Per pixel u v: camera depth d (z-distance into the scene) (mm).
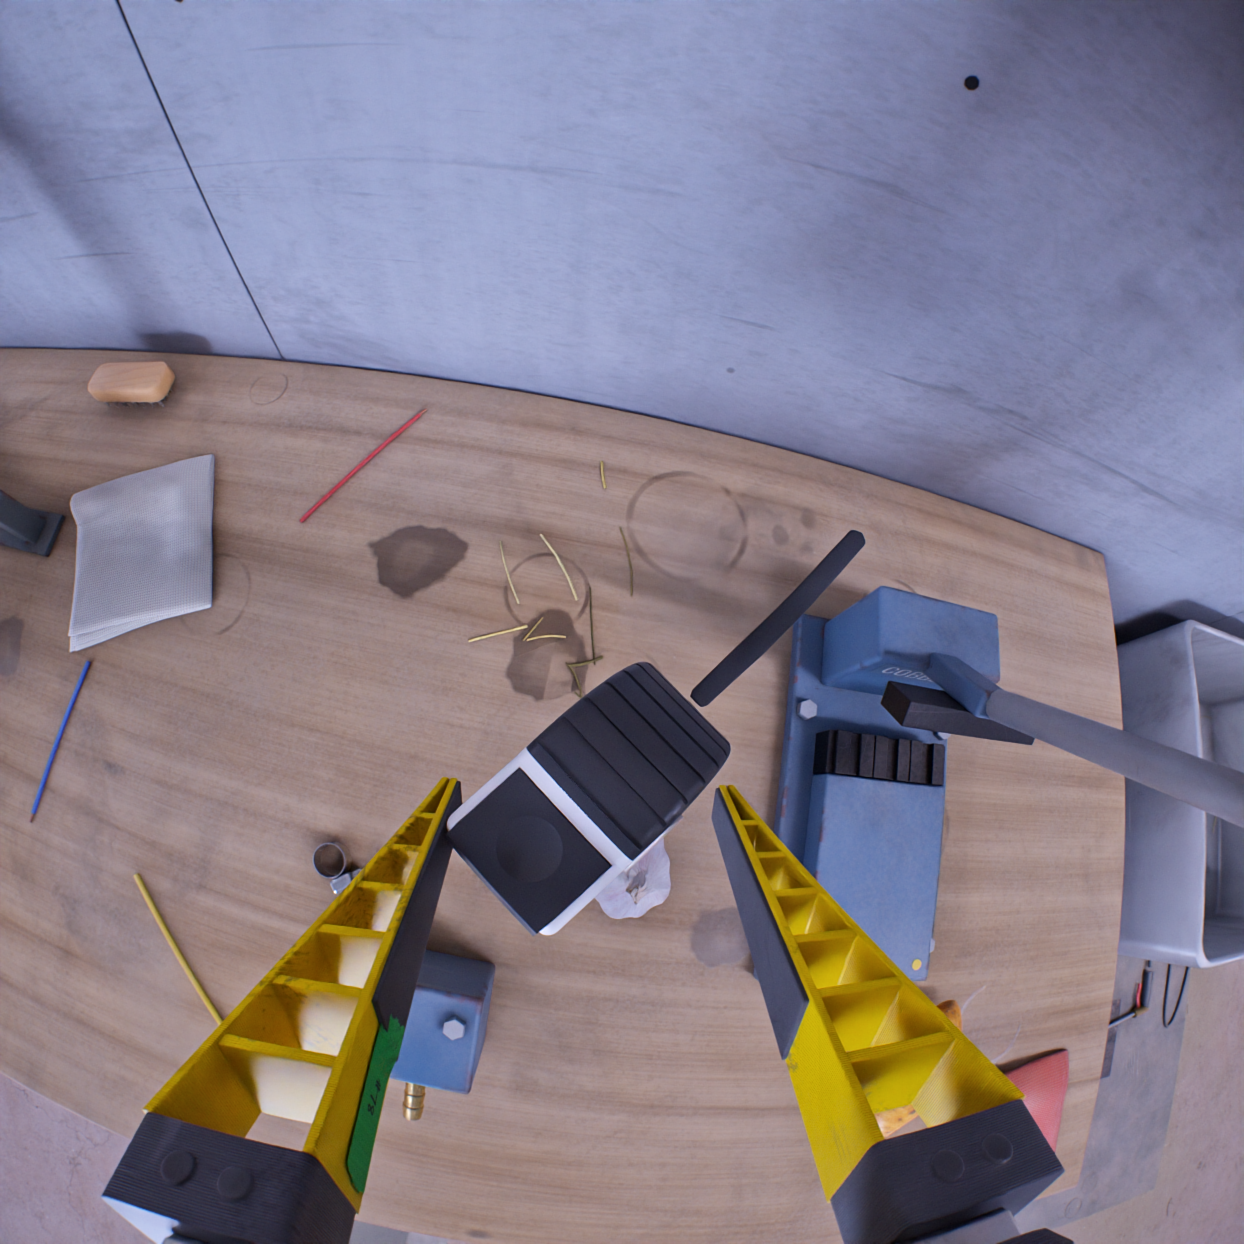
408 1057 244
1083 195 211
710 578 437
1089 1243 959
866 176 243
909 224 264
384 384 447
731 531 453
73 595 341
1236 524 414
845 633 383
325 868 331
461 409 450
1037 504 483
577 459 451
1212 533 440
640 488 452
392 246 326
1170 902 481
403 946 87
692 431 477
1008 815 416
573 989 334
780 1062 334
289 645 371
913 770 373
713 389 435
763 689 417
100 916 284
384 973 77
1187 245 209
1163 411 328
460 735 374
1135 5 119
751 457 478
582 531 433
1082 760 444
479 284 357
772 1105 323
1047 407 366
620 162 260
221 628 365
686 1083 322
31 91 170
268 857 326
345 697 368
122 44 163
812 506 473
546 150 256
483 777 368
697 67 203
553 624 407
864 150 229
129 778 319
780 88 207
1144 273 238
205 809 326
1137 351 290
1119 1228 978
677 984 344
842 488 484
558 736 128
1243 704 761
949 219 253
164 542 369
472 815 121
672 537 443
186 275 340
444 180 277
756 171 254
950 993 364
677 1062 326
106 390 371
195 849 316
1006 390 364
